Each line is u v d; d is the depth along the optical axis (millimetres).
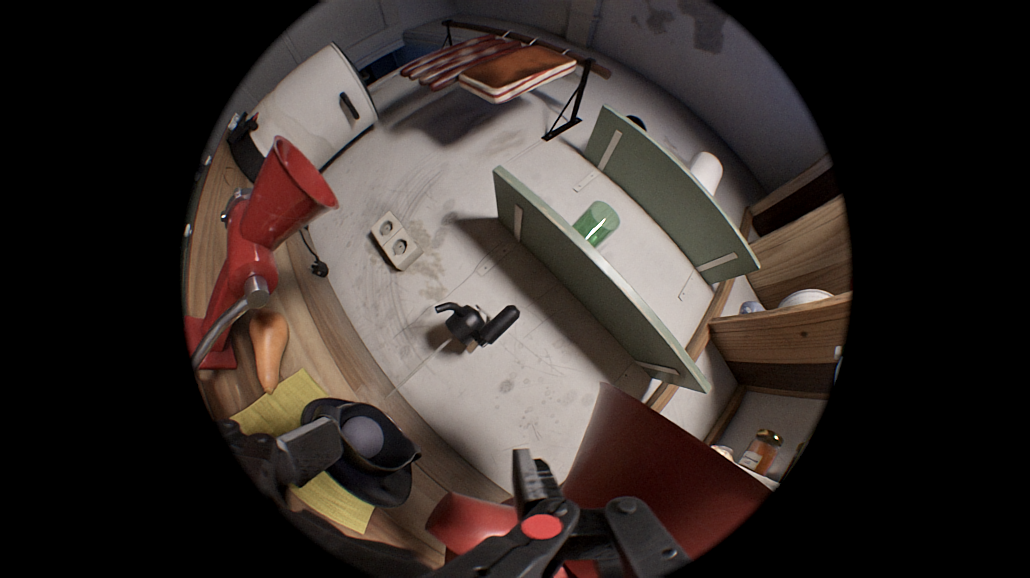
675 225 505
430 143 610
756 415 314
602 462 77
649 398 453
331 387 267
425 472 283
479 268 520
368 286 503
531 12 810
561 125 637
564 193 572
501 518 74
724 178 634
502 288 511
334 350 343
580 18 660
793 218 379
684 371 298
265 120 235
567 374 469
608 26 652
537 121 638
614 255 535
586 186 580
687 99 716
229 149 187
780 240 341
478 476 379
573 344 485
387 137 622
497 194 419
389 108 667
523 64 373
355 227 541
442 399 449
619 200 573
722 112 604
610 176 580
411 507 187
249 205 86
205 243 110
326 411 165
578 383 464
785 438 165
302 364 238
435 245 531
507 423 440
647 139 395
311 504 78
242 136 203
